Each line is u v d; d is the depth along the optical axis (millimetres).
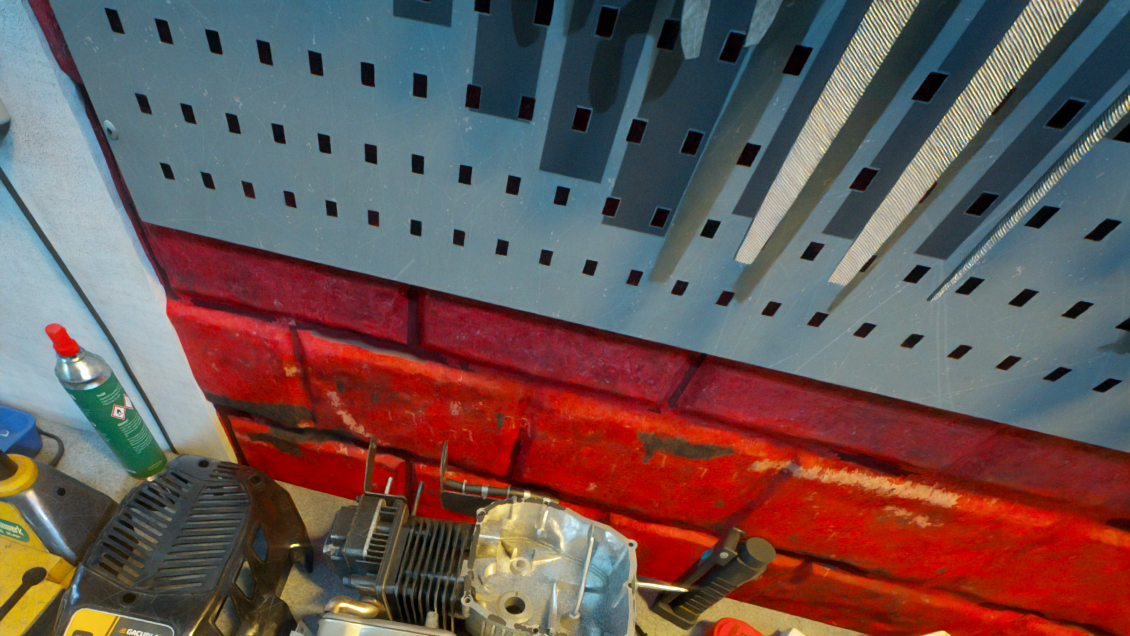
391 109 304
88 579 477
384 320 457
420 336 471
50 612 536
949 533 501
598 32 270
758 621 649
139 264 467
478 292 389
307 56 293
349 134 321
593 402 482
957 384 357
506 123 296
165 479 557
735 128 272
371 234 372
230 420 652
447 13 263
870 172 290
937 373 354
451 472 627
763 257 321
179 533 506
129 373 594
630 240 332
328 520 671
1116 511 437
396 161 327
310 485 724
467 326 440
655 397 454
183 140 349
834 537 545
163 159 364
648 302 363
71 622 460
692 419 473
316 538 655
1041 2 195
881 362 357
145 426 633
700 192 300
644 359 427
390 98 300
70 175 410
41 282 517
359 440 626
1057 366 331
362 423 586
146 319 523
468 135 305
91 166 399
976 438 409
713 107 268
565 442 526
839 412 420
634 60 260
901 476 468
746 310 351
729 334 368
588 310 379
